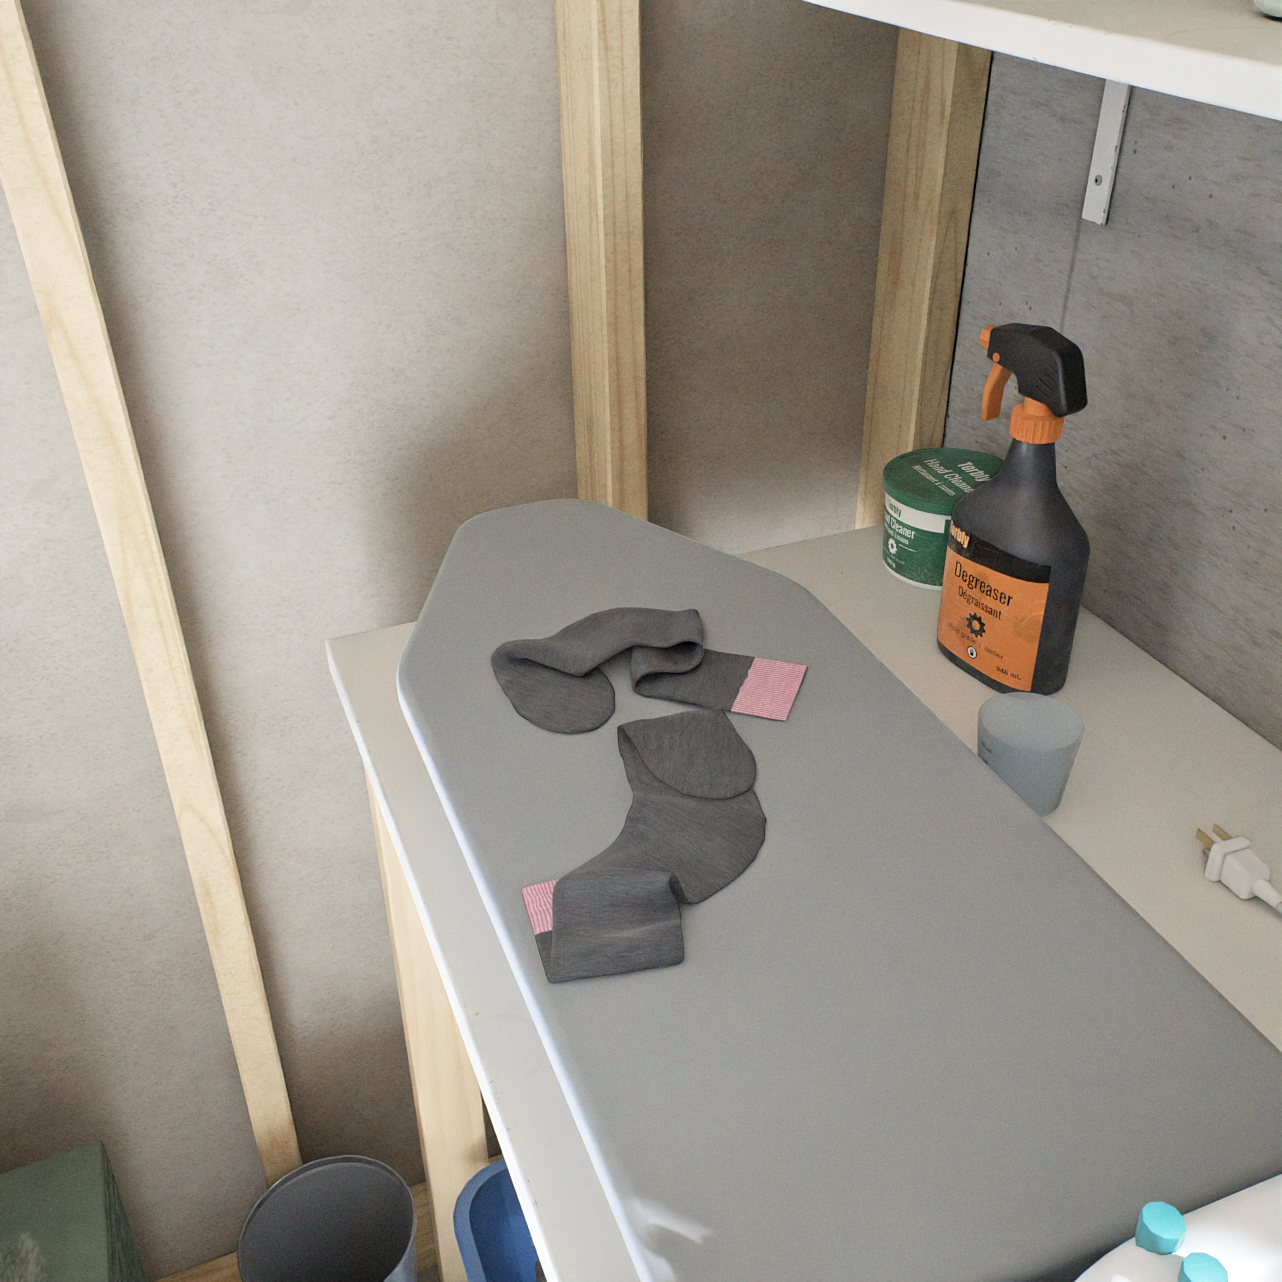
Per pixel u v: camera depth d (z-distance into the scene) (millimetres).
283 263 1057
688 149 1136
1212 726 986
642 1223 529
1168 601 1040
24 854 1230
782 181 1183
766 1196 538
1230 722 990
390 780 940
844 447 1352
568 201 1103
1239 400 933
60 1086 1378
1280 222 873
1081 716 998
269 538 1166
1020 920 665
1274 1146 558
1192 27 642
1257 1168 551
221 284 1047
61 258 916
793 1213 531
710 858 699
